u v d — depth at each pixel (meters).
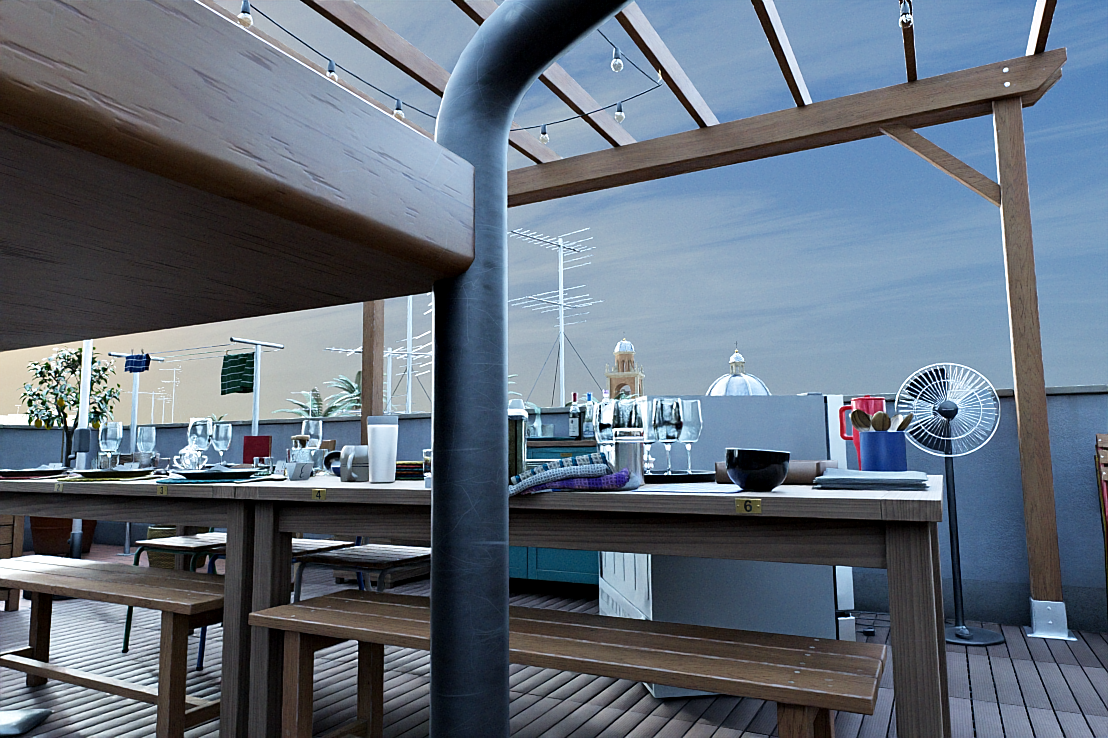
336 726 2.219
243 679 1.875
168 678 1.903
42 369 6.266
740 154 4.120
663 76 3.516
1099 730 2.123
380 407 5.168
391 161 0.197
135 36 0.135
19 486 2.343
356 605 1.821
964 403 3.240
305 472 2.187
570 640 1.478
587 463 1.499
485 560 0.222
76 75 0.125
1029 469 3.249
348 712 2.337
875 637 3.181
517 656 1.401
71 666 2.878
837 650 1.373
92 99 0.127
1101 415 3.308
